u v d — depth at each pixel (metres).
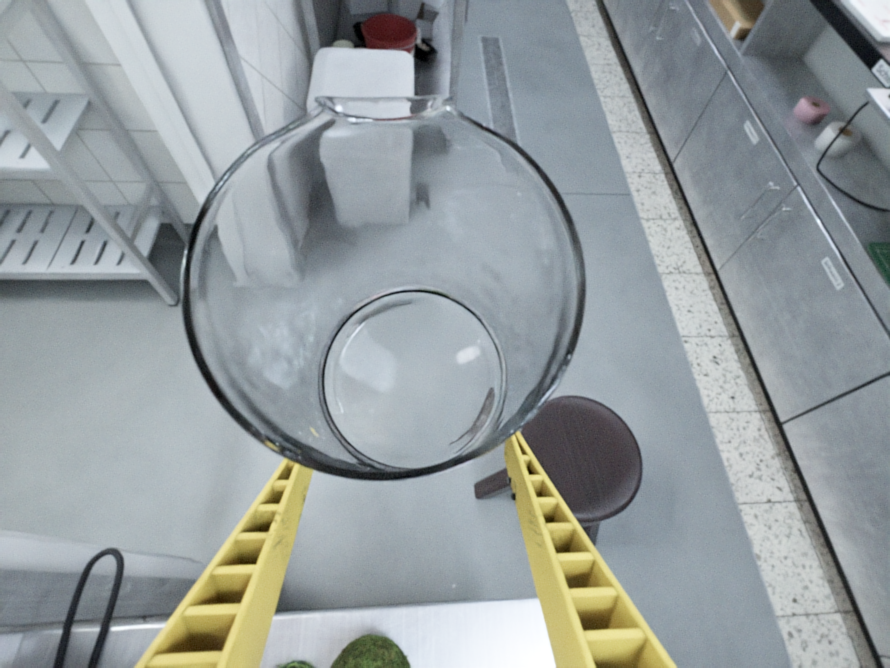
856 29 1.189
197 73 0.979
